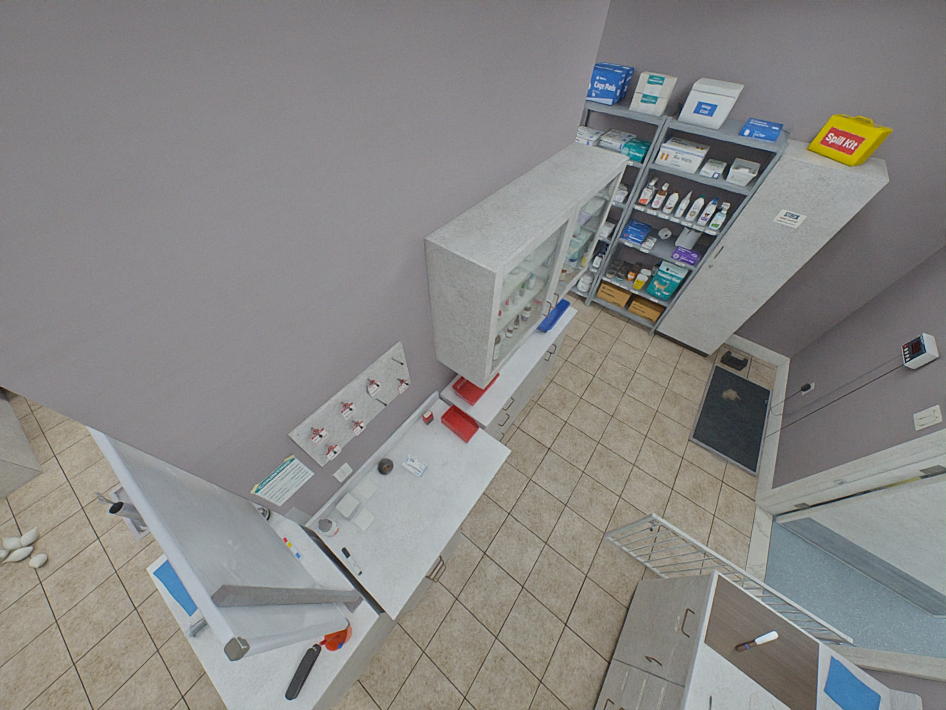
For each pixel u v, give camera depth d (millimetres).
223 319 680
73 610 1924
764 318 3078
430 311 1351
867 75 1919
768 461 2552
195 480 959
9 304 437
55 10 360
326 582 1320
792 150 2119
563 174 1423
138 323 565
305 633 731
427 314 1344
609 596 2049
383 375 1274
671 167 2460
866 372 2153
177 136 489
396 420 1608
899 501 1707
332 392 1093
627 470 2559
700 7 2146
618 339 3436
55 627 1873
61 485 2360
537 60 1099
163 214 520
